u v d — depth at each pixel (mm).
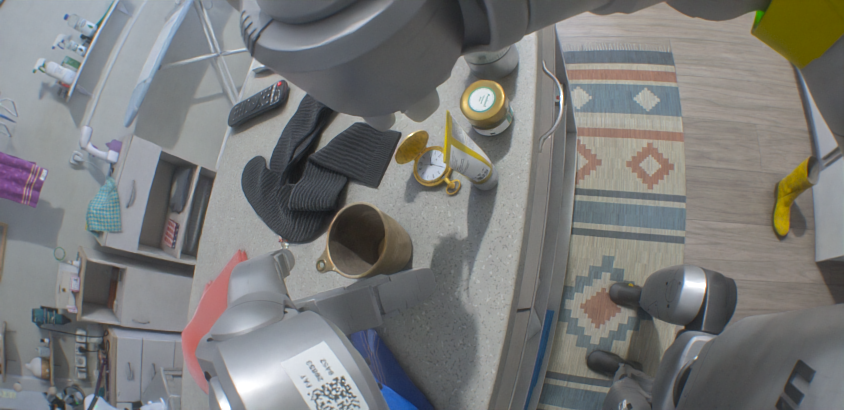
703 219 891
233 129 663
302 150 484
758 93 823
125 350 1342
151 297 1594
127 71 1609
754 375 116
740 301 749
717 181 885
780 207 695
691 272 387
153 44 1730
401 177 418
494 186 357
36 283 1154
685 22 1033
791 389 79
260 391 80
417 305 365
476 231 354
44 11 1013
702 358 232
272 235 509
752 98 838
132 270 1496
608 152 1123
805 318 98
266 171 528
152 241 1880
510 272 326
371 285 207
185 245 2105
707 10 82
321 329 103
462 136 298
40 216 1196
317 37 67
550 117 560
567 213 1051
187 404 545
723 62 922
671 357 339
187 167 1862
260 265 218
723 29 930
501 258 334
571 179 1070
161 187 1926
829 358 64
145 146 1518
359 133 454
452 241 365
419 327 357
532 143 350
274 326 105
